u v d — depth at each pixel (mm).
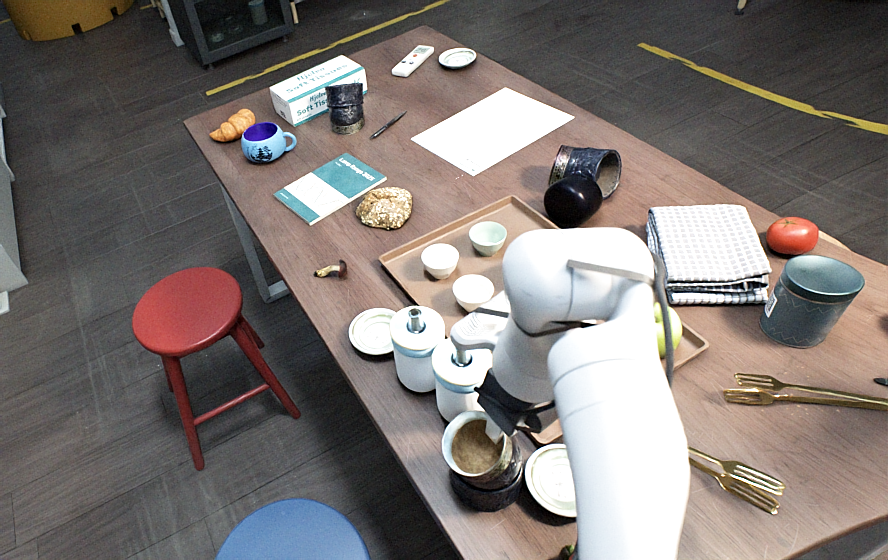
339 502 1584
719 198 1108
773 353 866
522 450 832
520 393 577
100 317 2258
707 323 922
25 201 2947
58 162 3168
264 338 2035
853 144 2203
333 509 1116
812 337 846
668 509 324
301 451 1709
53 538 1652
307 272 1162
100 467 1790
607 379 375
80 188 2944
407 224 1211
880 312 889
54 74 4047
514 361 550
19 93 3924
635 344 388
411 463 847
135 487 1723
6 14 5241
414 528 1503
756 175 2176
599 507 339
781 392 823
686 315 940
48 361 2142
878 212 1961
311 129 1544
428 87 1587
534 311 449
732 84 2601
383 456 1654
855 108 2342
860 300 907
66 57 4231
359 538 1070
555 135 1336
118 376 2033
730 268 917
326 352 1944
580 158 1126
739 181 2169
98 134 3316
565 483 781
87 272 2465
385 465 1634
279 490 1638
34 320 2311
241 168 1471
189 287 1627
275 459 1706
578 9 3366
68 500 1729
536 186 1224
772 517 718
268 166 1456
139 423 1879
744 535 708
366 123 1516
